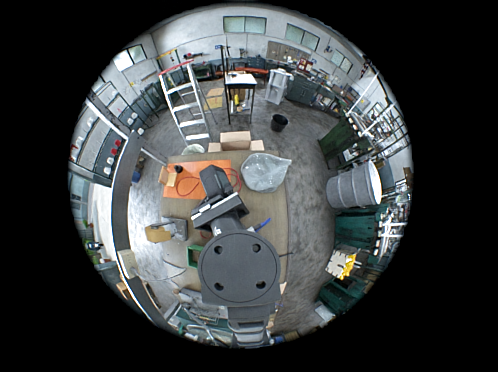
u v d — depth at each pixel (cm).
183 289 21.6
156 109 195.5
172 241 34.2
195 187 43.7
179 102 205.8
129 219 97.1
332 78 95.3
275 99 185.6
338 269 47.4
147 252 81.3
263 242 5.6
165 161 50.2
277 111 179.1
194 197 42.1
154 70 114.0
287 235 36.5
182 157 49.3
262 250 5.1
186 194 42.1
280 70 112.1
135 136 23.5
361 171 56.5
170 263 29.1
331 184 112.9
